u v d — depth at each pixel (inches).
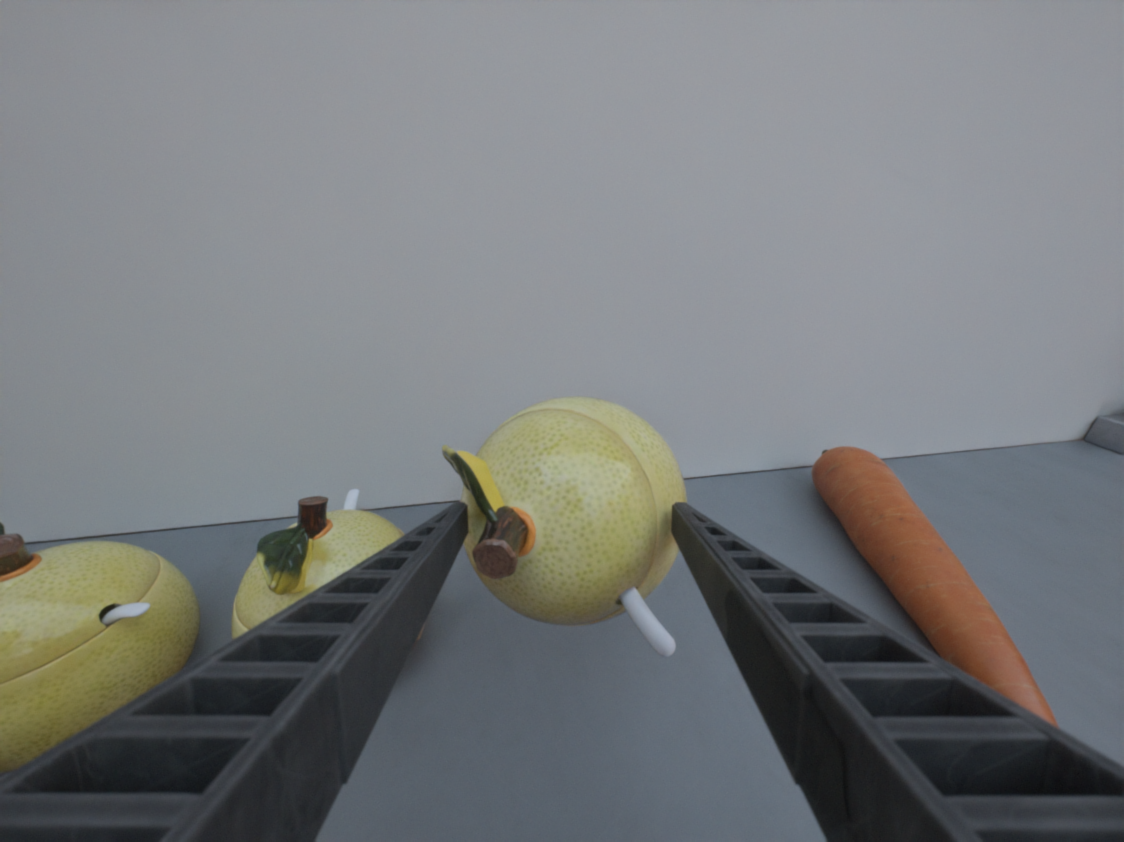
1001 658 8.64
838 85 11.83
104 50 9.07
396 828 7.11
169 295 11.21
